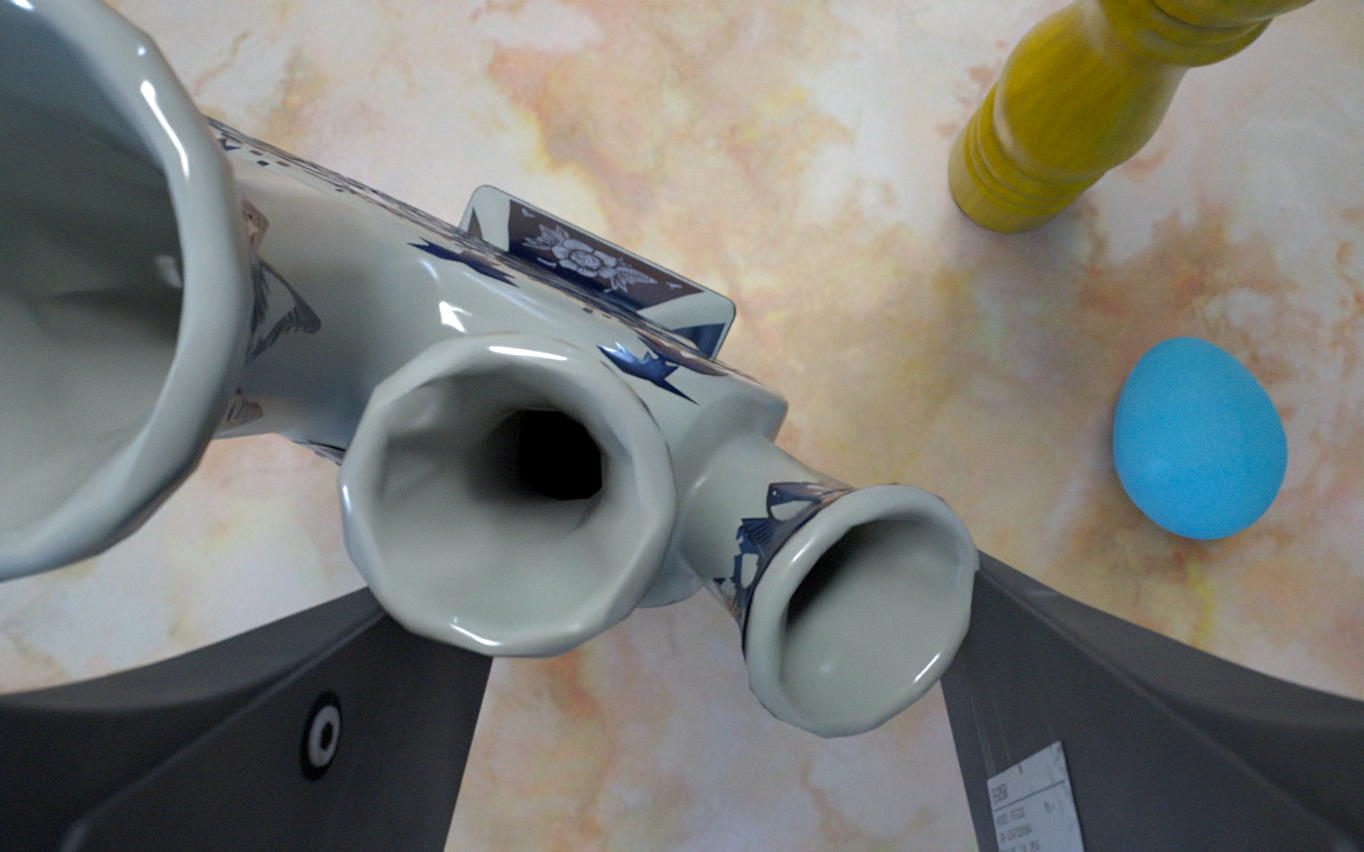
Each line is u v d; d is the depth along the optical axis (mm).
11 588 389
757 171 398
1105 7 244
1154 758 75
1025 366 393
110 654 388
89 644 388
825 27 401
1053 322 394
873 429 392
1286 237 396
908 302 395
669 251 396
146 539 390
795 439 392
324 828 85
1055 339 394
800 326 394
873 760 385
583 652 387
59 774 53
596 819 384
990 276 395
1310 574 388
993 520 390
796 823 384
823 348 394
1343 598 388
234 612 389
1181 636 387
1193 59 242
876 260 396
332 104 400
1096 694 85
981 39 400
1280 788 60
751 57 400
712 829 384
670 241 396
